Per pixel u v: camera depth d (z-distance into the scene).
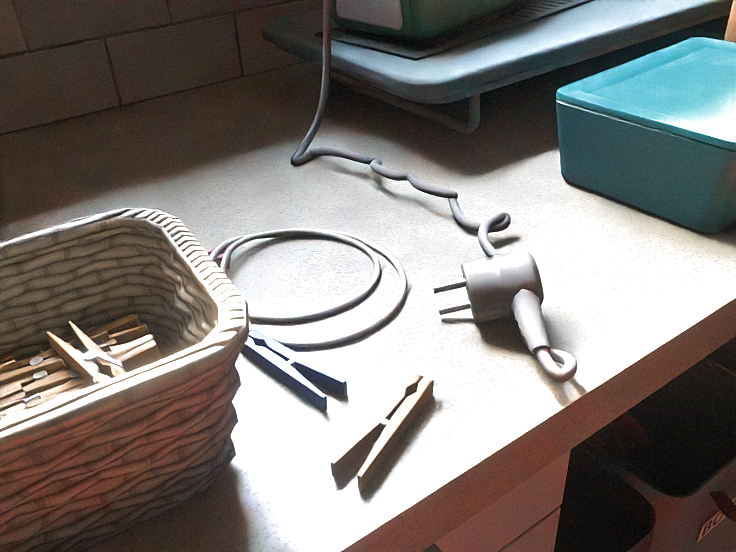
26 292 0.347
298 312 0.428
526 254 0.396
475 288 0.389
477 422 0.344
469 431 0.339
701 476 1.093
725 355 1.294
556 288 0.437
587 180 0.537
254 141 0.663
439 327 0.409
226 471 0.325
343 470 0.322
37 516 0.263
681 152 0.461
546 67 0.639
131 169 0.621
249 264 0.478
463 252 0.478
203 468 0.299
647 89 0.526
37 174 0.621
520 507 0.460
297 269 0.470
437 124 0.679
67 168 0.630
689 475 1.115
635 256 0.464
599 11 0.724
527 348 0.390
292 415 0.354
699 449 1.077
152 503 0.298
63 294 0.356
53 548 0.278
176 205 0.558
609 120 0.494
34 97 0.710
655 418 1.133
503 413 0.349
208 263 0.310
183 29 0.768
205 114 0.732
